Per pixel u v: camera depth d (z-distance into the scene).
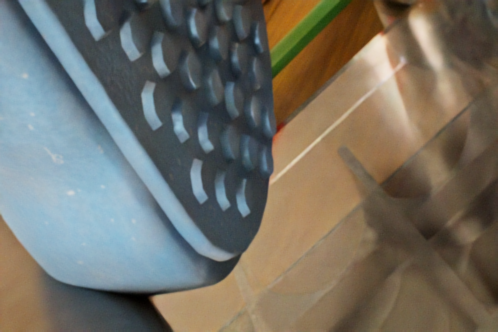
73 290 0.067
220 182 0.068
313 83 0.231
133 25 0.056
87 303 0.064
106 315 0.062
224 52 0.073
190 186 0.064
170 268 0.063
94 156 0.054
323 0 0.242
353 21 0.242
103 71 0.053
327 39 0.245
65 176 0.057
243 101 0.078
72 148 0.053
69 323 0.061
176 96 0.063
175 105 0.062
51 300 0.066
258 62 0.081
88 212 0.059
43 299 0.066
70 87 0.051
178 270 0.063
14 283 0.071
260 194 0.079
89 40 0.052
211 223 0.066
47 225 0.062
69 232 0.061
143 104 0.058
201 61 0.069
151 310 0.067
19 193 0.061
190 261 0.065
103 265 0.063
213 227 0.067
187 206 0.063
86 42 0.051
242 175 0.075
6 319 0.066
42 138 0.052
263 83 0.084
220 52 0.072
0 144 0.053
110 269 0.063
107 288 0.066
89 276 0.065
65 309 0.064
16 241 0.080
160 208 0.061
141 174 0.058
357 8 0.247
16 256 0.076
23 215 0.063
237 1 0.080
